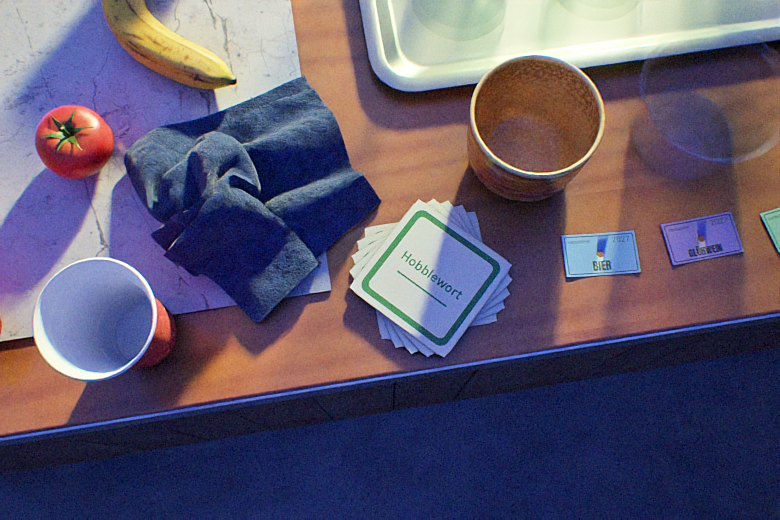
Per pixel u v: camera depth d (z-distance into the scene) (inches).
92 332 22.29
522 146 25.41
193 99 25.97
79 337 21.43
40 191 25.03
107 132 24.24
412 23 26.91
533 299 24.20
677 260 24.51
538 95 24.74
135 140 25.54
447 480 58.59
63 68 26.28
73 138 23.67
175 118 25.77
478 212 25.00
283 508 57.99
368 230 24.73
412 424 59.75
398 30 26.83
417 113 25.98
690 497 58.30
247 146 24.20
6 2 26.99
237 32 26.69
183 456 59.02
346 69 26.43
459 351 23.73
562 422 59.82
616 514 57.94
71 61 26.35
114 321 23.55
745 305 24.16
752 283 24.36
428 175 25.35
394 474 58.70
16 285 24.15
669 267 24.50
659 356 51.51
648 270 24.47
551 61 23.00
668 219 24.95
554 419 59.88
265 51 26.48
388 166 25.44
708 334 43.92
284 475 58.66
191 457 59.00
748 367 61.06
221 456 59.03
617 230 24.84
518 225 24.88
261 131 25.00
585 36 26.79
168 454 59.06
